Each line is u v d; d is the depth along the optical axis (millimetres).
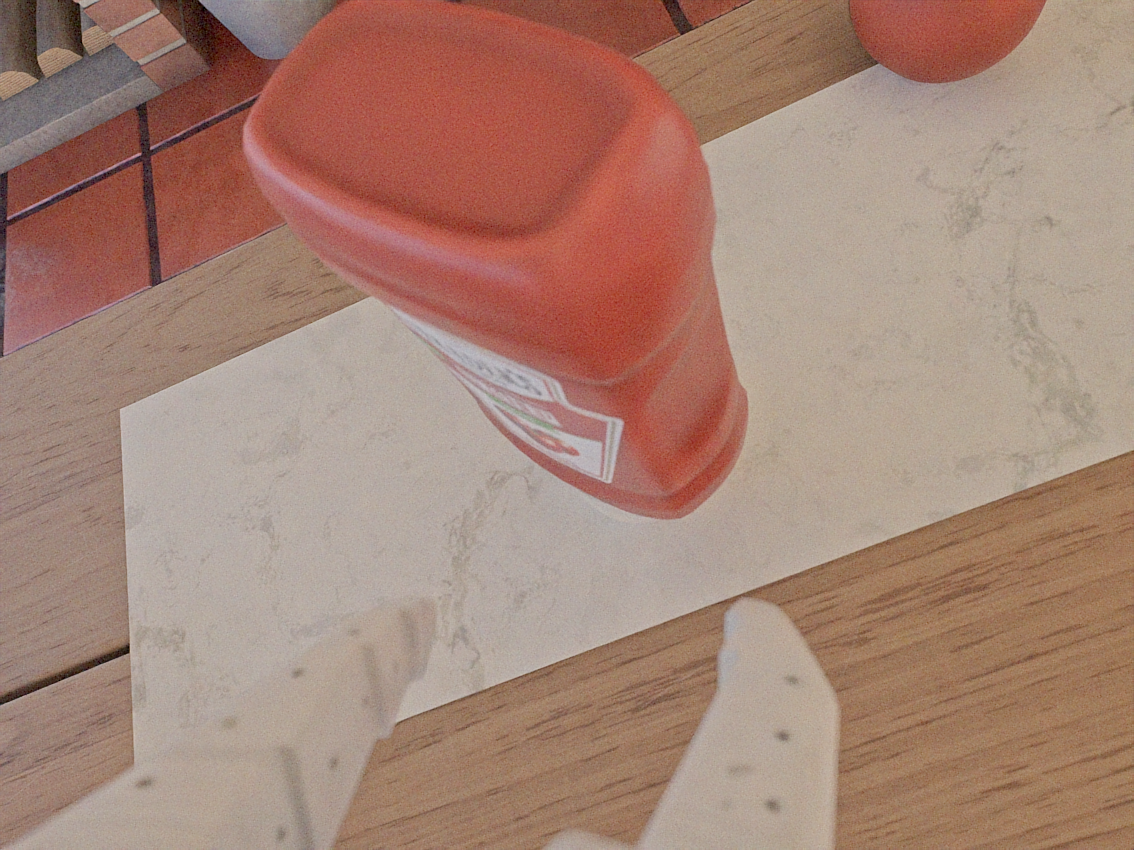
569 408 162
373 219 122
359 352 325
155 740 287
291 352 336
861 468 251
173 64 1666
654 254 119
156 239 1554
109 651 311
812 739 78
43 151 1750
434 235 116
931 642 229
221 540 311
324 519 301
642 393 150
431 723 262
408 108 129
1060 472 235
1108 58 279
